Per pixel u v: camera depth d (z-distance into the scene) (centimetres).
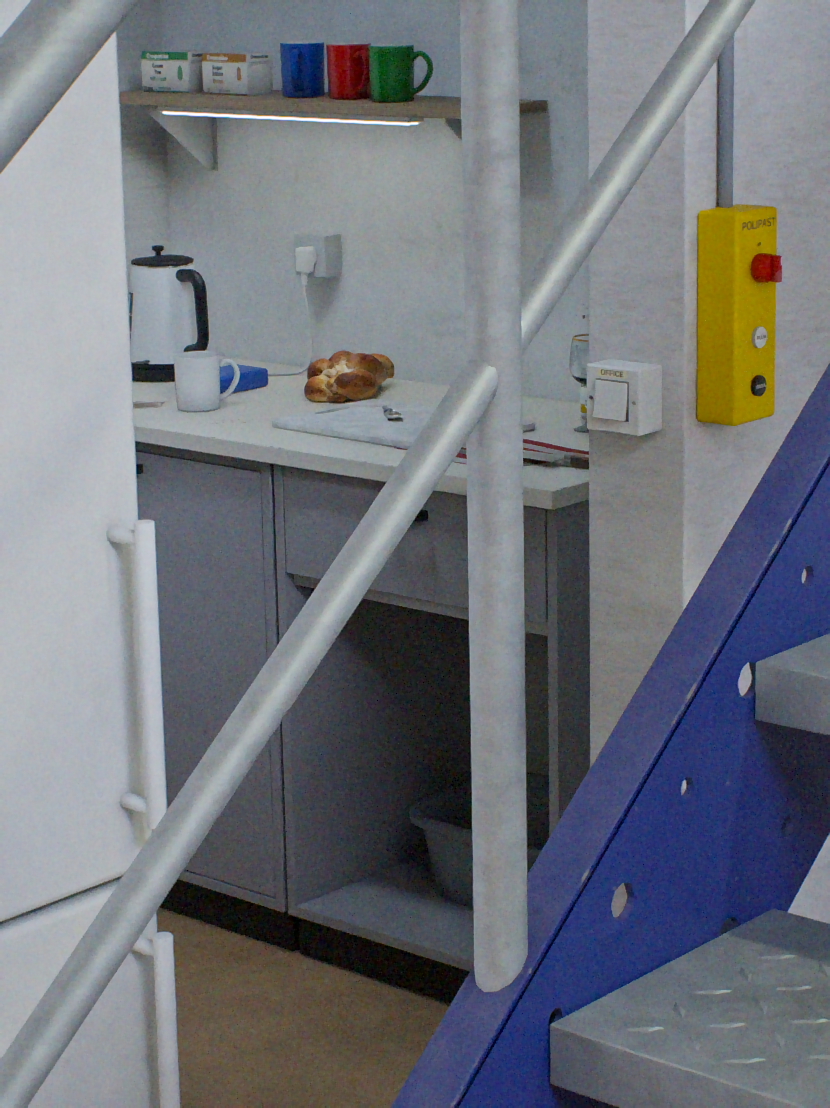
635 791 163.5
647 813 164.4
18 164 263.3
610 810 163.2
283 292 500.2
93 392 275.3
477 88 145.4
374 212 481.0
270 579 433.8
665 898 167.3
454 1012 158.2
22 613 272.1
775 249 318.6
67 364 272.0
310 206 491.3
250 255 504.2
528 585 397.0
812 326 338.5
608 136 319.2
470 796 459.1
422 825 441.3
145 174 510.5
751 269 314.9
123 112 503.9
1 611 269.9
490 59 144.8
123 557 281.9
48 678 276.1
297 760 440.2
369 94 461.3
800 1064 153.0
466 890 441.9
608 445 328.3
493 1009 157.0
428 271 475.1
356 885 454.0
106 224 273.3
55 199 267.6
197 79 486.6
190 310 486.9
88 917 285.5
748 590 170.3
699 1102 152.6
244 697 139.2
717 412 318.8
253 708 138.4
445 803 454.1
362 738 452.1
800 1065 152.8
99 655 281.3
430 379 479.7
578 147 447.4
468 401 147.7
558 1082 159.7
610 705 336.2
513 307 148.5
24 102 119.2
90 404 275.2
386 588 416.7
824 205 336.6
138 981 292.8
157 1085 297.5
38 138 264.7
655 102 157.9
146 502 450.6
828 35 331.7
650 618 329.1
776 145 326.3
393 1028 419.2
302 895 446.0
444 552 407.0
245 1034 418.1
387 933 432.3
